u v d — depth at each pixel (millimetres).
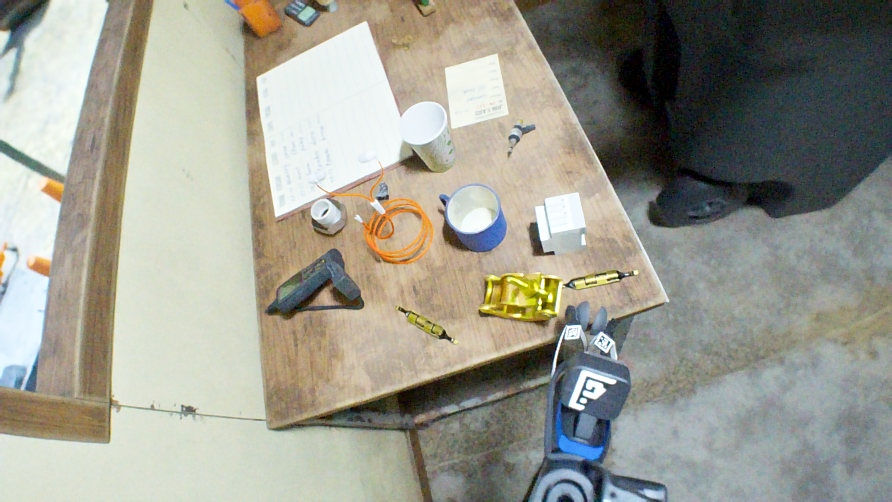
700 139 1025
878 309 1122
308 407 702
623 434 1214
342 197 841
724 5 688
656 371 1250
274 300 750
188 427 579
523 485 1237
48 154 2692
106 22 754
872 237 1194
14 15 3853
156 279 620
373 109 881
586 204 698
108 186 582
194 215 752
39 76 3245
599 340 545
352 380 698
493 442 1304
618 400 383
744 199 1225
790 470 1055
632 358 1282
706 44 815
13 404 369
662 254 1367
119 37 709
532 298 575
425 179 803
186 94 843
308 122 925
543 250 690
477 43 892
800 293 1207
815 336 1154
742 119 864
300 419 700
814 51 641
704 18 789
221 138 917
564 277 665
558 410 423
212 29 1028
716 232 1343
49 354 473
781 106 790
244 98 1078
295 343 752
